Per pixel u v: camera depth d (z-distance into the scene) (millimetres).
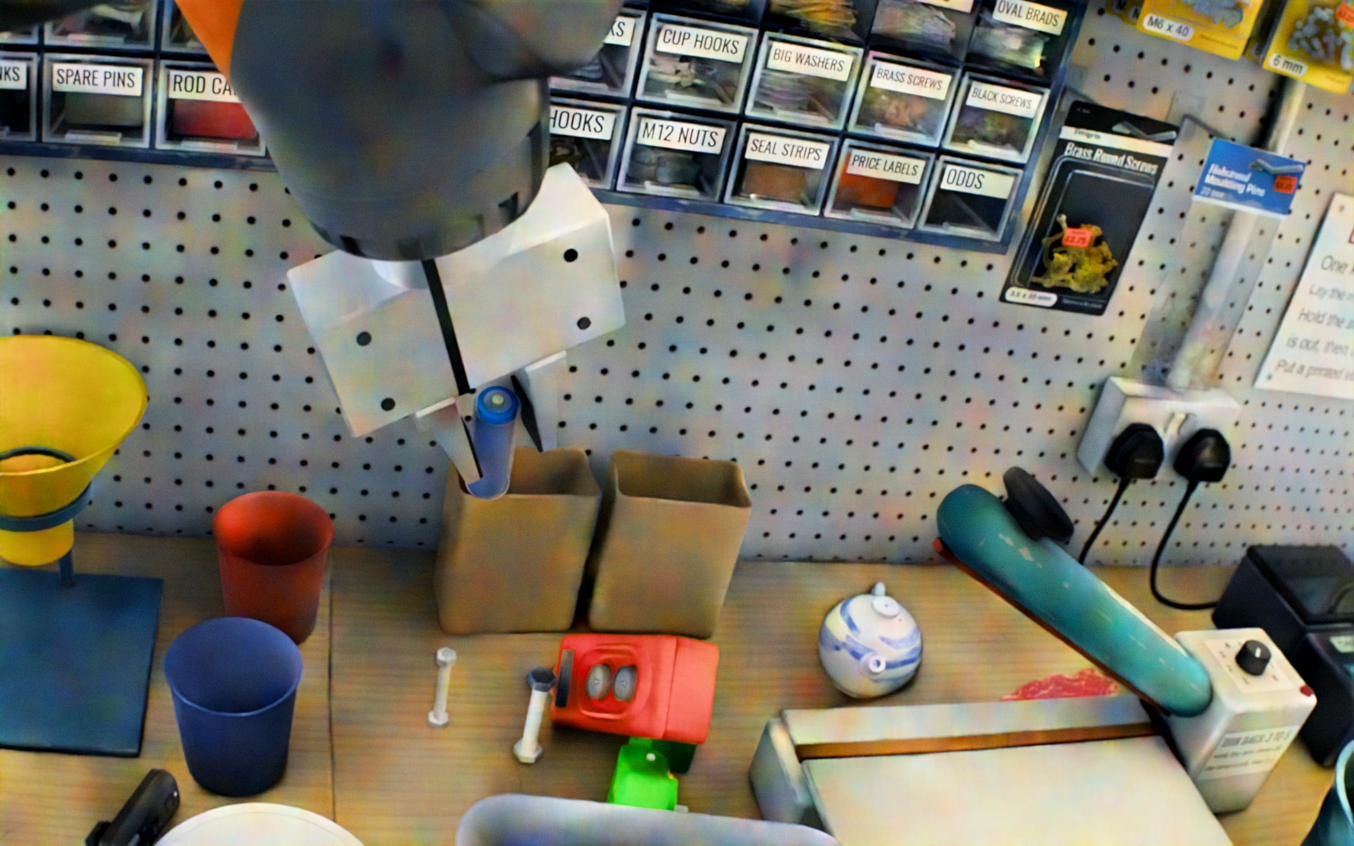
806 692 939
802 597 1043
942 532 700
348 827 733
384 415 487
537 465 922
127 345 838
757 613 1012
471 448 538
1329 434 1176
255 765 717
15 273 787
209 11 336
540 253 469
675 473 953
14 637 782
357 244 421
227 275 829
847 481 1056
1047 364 1035
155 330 838
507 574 893
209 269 823
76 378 736
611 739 853
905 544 1113
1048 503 681
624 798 734
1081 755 822
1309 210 1008
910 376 1009
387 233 405
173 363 855
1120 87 900
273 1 320
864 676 907
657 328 931
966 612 1073
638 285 907
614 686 767
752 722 898
